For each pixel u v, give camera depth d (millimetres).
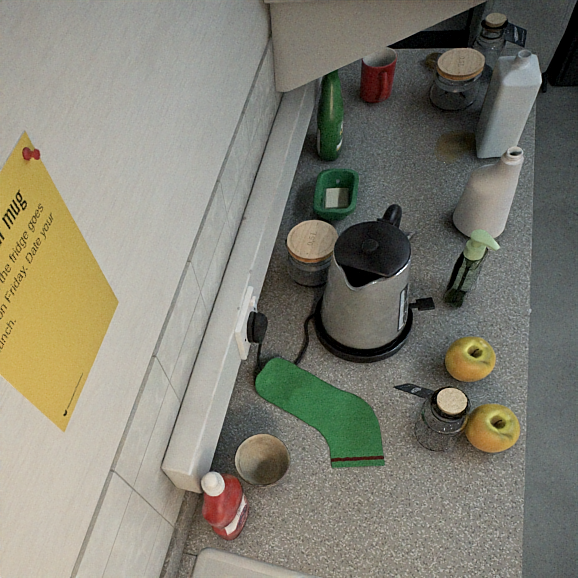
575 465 1688
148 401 664
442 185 1164
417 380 964
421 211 1141
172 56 584
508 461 869
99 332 527
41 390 448
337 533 867
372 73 1259
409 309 1011
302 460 935
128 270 568
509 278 1026
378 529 858
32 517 470
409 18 840
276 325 1075
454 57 1200
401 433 924
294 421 971
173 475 761
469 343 899
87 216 474
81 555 565
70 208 447
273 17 898
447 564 816
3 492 424
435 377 960
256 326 861
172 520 842
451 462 886
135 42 503
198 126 690
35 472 463
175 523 861
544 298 1977
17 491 442
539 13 2195
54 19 388
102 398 560
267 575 854
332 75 1080
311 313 1073
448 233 1102
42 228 413
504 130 1106
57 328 456
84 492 556
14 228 382
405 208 1153
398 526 854
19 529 454
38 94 385
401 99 1315
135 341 615
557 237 2089
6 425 414
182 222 692
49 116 401
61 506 516
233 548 886
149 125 559
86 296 492
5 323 390
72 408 502
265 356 1046
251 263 883
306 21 888
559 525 1617
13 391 415
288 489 915
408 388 869
